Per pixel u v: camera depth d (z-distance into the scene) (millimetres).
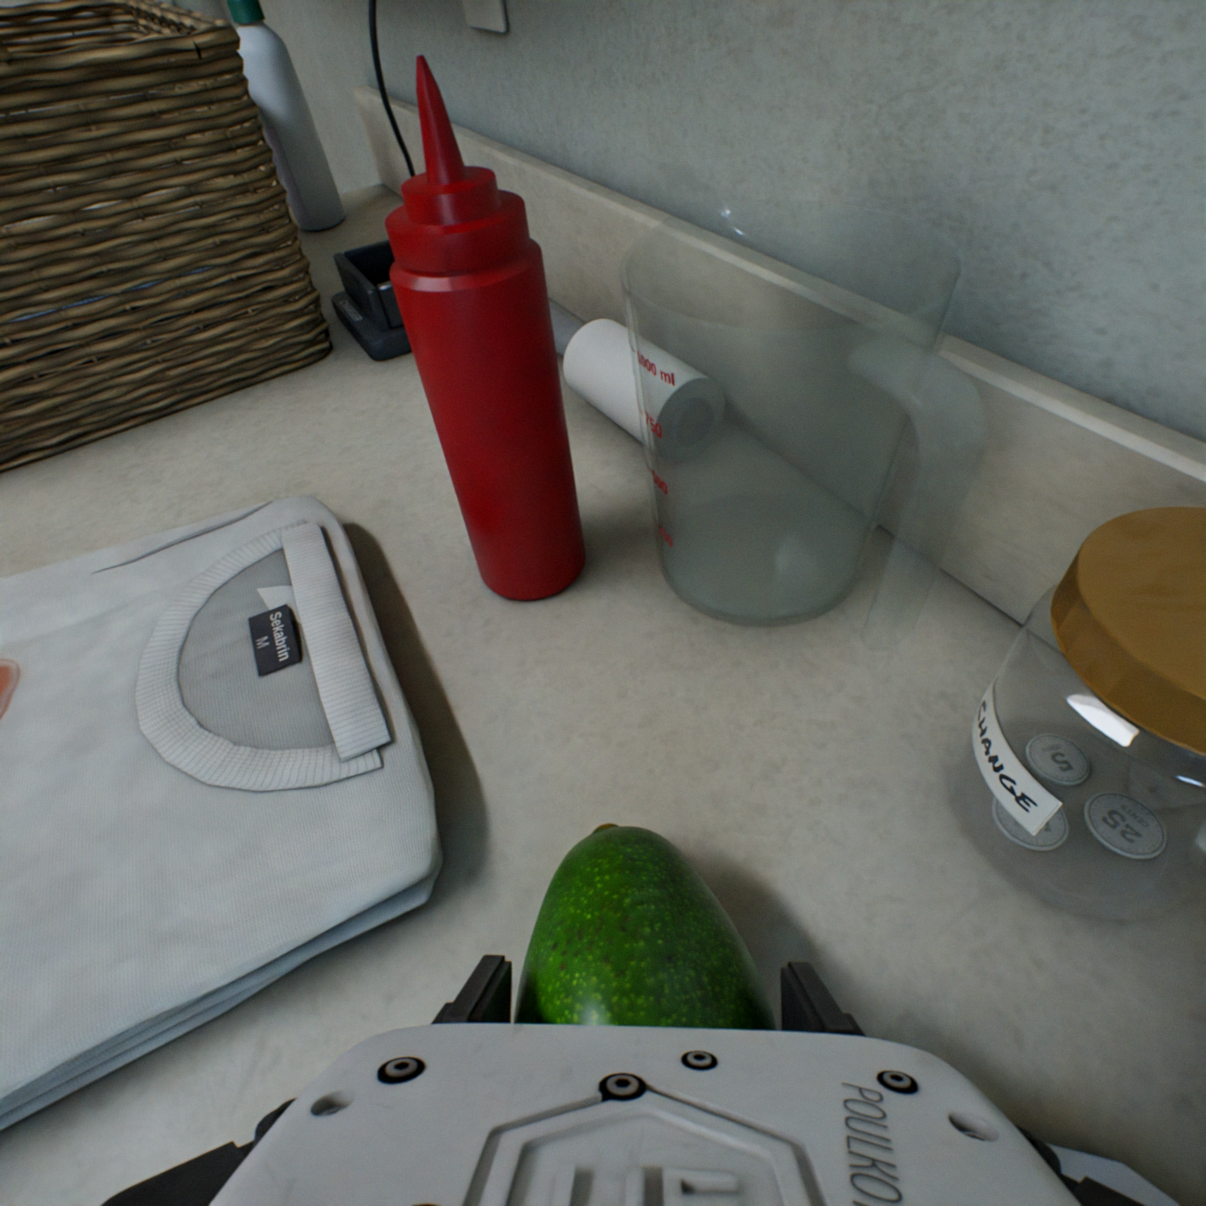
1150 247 218
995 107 238
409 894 228
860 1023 204
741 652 305
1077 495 252
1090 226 229
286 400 495
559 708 292
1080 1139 183
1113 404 247
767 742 273
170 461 450
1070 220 233
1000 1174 77
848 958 217
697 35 339
